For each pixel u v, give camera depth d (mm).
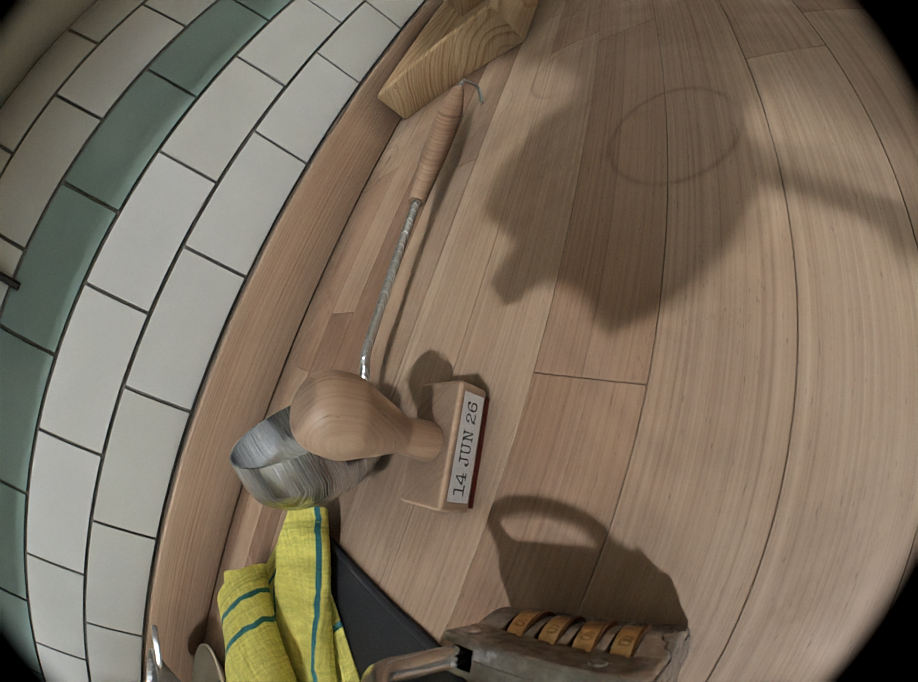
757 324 84
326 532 178
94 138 241
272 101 360
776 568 54
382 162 422
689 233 111
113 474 262
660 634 55
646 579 78
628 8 187
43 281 222
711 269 101
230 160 338
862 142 62
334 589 165
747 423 77
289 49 363
